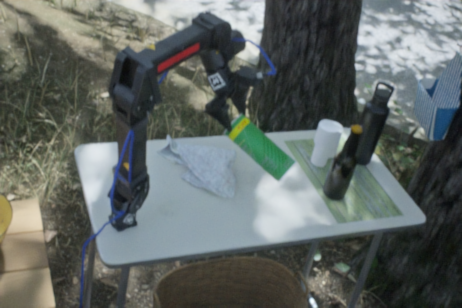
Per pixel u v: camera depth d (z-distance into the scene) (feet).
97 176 5.441
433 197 7.111
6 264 5.156
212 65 4.748
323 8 8.916
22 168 7.935
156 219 5.139
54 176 8.077
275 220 5.380
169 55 4.271
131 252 4.802
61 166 8.156
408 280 7.543
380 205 5.787
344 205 5.697
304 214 5.508
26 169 7.580
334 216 5.549
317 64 9.289
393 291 7.739
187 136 9.301
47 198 7.811
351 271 8.150
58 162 8.087
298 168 6.037
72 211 7.804
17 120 8.258
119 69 4.210
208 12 4.661
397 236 7.584
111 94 4.319
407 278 7.554
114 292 7.273
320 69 9.359
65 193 8.012
